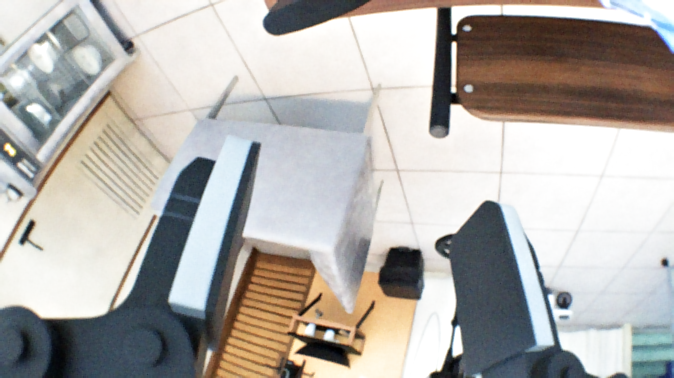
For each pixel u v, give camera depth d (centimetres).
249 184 6.3
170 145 216.9
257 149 6.5
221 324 5.8
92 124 174.5
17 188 94.9
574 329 306.3
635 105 26.7
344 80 138.3
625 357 256.3
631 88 27.6
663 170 117.5
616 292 223.8
